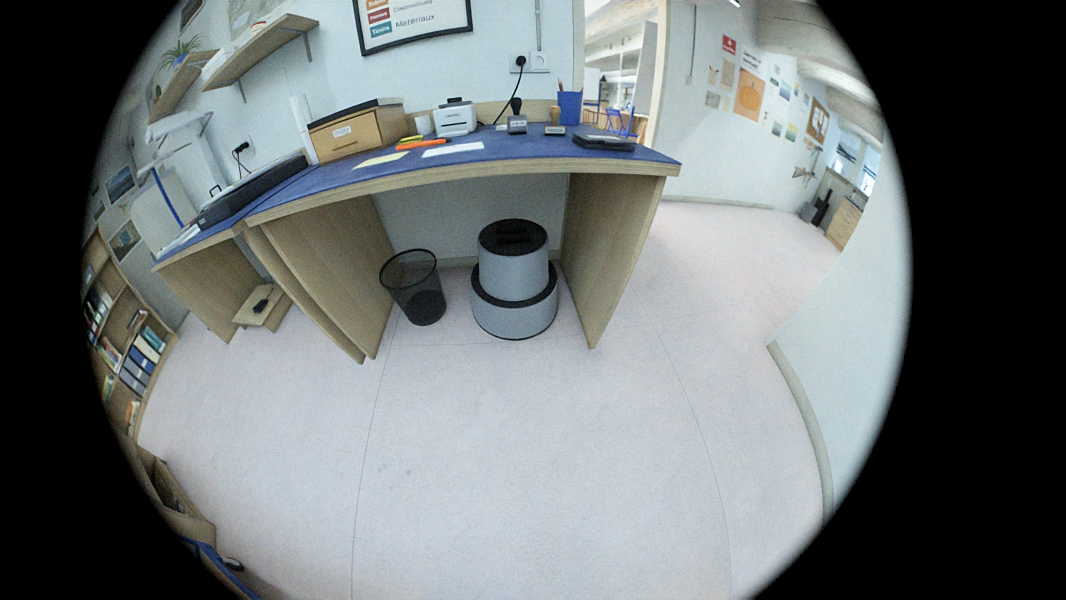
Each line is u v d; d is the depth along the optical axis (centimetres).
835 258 93.6
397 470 54.4
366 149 58.4
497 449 60.3
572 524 39.8
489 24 53.2
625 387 70.7
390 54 57.3
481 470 55.3
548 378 78.0
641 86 146.3
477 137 51.7
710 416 53.8
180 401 47.8
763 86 86.7
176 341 82.0
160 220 45.5
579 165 33.5
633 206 48.1
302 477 46.2
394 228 110.9
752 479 29.6
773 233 137.2
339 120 51.3
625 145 35.5
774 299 83.4
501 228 84.3
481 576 29.3
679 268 114.5
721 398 57.1
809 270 92.5
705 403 58.0
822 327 34.3
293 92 58.1
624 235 54.2
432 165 33.0
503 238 79.9
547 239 77.2
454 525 41.9
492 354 87.7
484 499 48.2
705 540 22.1
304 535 29.4
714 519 26.3
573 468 53.1
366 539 34.8
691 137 139.7
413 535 38.4
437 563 32.0
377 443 60.9
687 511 32.7
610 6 132.7
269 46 37.0
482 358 86.7
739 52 75.4
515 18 51.6
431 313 105.5
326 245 64.4
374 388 77.3
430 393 76.2
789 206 171.1
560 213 108.8
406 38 53.0
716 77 98.8
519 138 46.3
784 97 82.8
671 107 125.6
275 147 72.2
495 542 37.8
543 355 85.5
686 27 78.1
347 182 33.7
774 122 106.0
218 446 41.5
